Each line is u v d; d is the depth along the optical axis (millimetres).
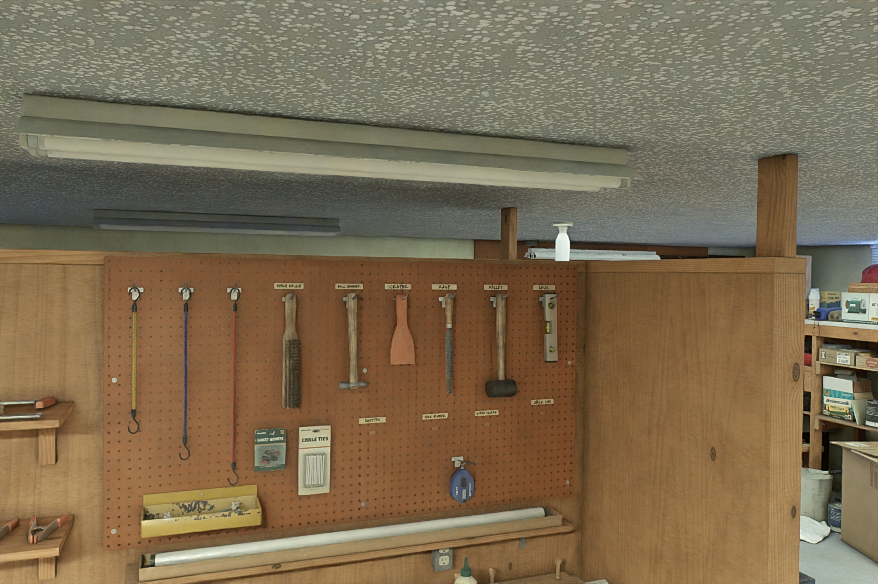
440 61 951
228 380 1950
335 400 2060
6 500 1763
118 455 1832
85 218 3976
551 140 1498
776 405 1620
